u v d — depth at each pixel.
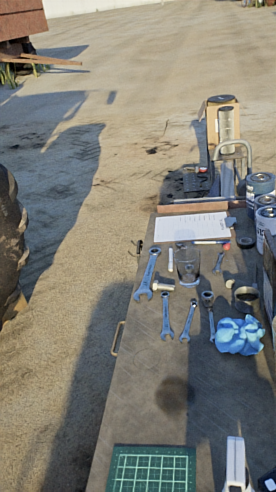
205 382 1.082
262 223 1.466
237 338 1.155
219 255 1.561
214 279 1.449
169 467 0.904
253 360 1.126
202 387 1.070
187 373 1.113
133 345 1.223
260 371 1.093
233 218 1.769
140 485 0.879
